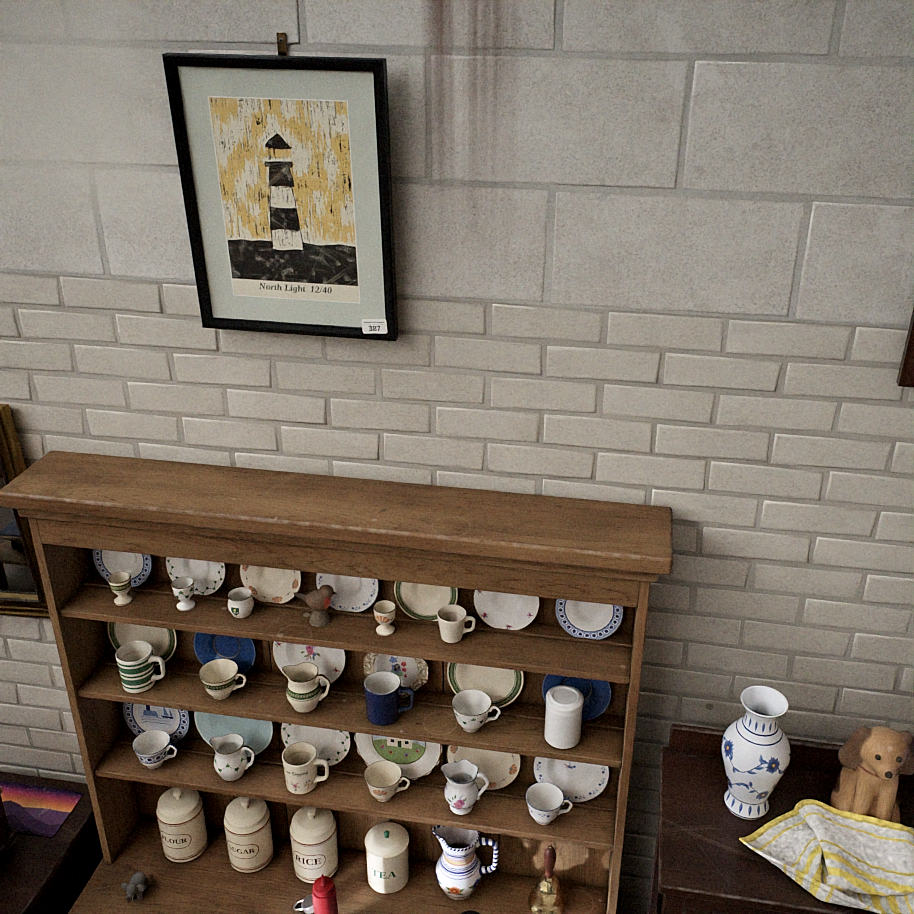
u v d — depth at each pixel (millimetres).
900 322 1779
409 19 1698
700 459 1970
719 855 1807
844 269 1755
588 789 2321
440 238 1860
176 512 1971
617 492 2032
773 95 1651
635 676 1994
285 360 2035
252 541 2012
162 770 2418
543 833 2253
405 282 1910
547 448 2019
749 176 1714
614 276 1834
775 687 2177
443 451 2061
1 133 1920
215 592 2266
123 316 2052
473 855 2420
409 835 2535
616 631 2144
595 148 1738
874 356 1814
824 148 1674
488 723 2215
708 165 1718
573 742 2139
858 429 1884
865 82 1619
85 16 1792
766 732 1799
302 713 2240
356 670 2322
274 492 2036
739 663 2167
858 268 1750
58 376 2149
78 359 2118
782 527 2001
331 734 2411
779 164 1697
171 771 2415
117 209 1948
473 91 1732
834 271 1759
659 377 1909
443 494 2034
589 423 1974
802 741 1977
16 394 2185
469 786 2256
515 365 1948
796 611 2086
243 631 2137
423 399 2016
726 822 1876
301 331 1954
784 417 1899
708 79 1657
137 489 2043
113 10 1779
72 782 2681
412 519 1942
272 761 2439
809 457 1925
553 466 2031
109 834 2520
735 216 1749
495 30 1682
